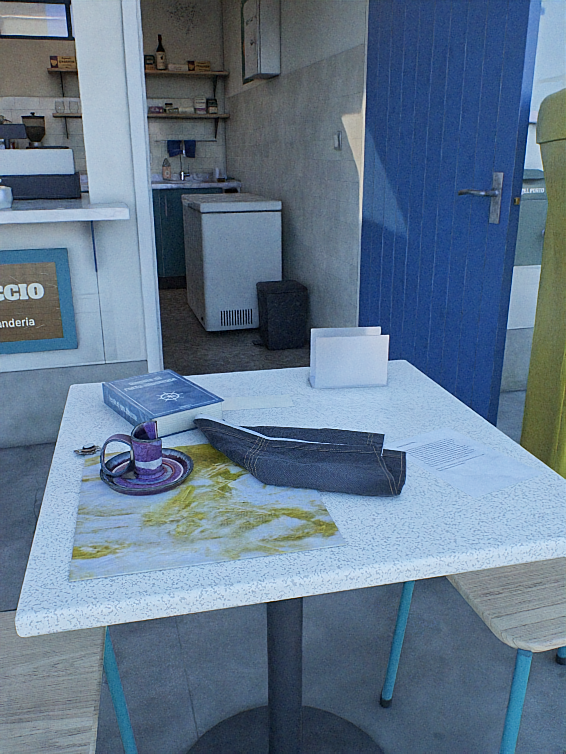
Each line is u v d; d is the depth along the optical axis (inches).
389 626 65.37
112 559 26.70
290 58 156.63
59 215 87.97
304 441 37.06
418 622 65.90
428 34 86.75
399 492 31.83
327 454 35.40
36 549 27.55
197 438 38.20
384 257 104.56
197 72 218.84
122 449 36.83
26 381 103.29
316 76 139.60
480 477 33.40
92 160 96.32
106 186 97.96
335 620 66.27
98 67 92.73
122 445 37.33
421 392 45.26
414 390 45.65
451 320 90.04
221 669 60.04
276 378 48.23
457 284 87.78
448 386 92.64
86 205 94.49
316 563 26.53
